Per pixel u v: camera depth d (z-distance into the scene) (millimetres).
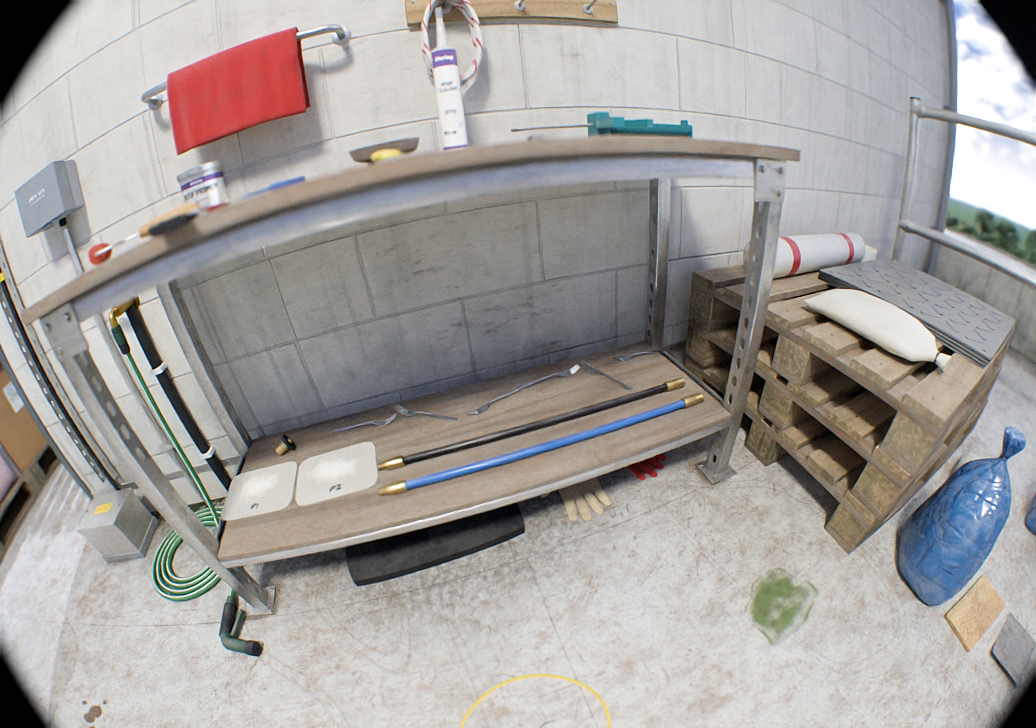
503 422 940
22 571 633
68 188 455
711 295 1049
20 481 890
